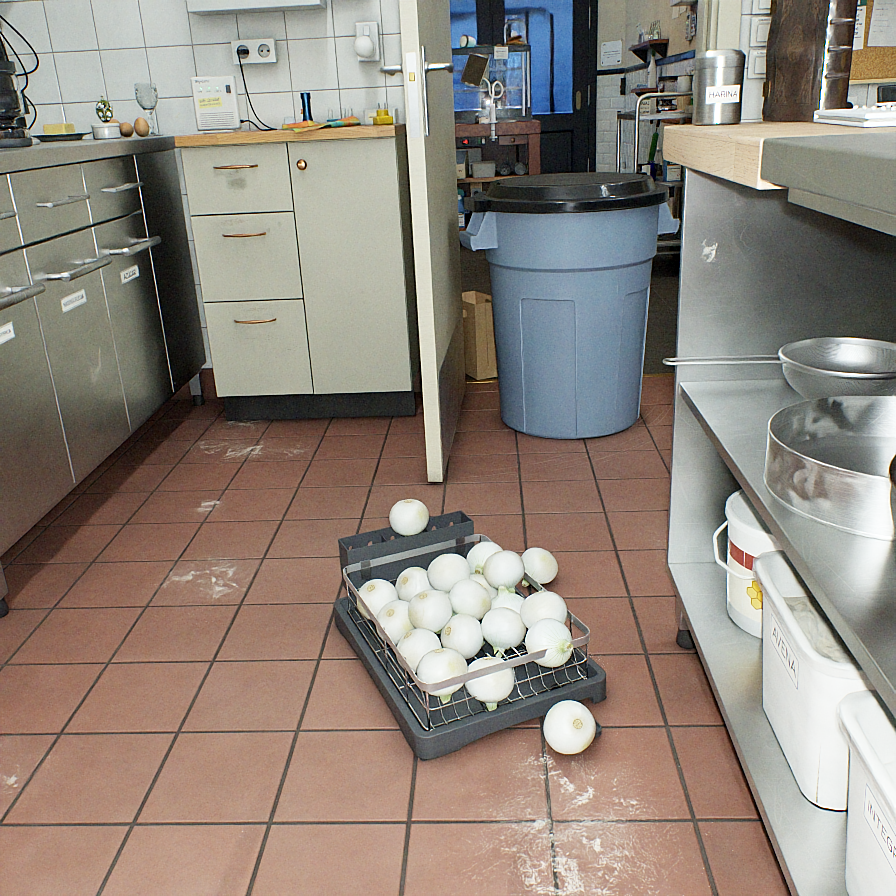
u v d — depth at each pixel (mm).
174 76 2806
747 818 1232
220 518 2232
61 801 1324
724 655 1319
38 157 1921
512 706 1413
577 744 1333
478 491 2313
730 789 1283
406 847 1213
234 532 2153
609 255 2411
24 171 1920
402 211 2679
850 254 1378
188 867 1196
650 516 2128
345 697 1526
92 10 2748
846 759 993
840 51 1155
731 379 1458
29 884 1182
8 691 1589
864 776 843
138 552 2077
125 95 2834
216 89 2641
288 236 2652
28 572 2010
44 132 2684
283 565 1984
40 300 1971
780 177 819
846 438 1164
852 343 1369
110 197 2351
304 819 1267
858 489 921
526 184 2443
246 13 2731
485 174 6130
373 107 2817
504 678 1397
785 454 993
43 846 1243
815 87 1184
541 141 8999
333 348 2772
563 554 1971
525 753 1374
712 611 1432
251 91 2814
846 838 987
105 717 1506
